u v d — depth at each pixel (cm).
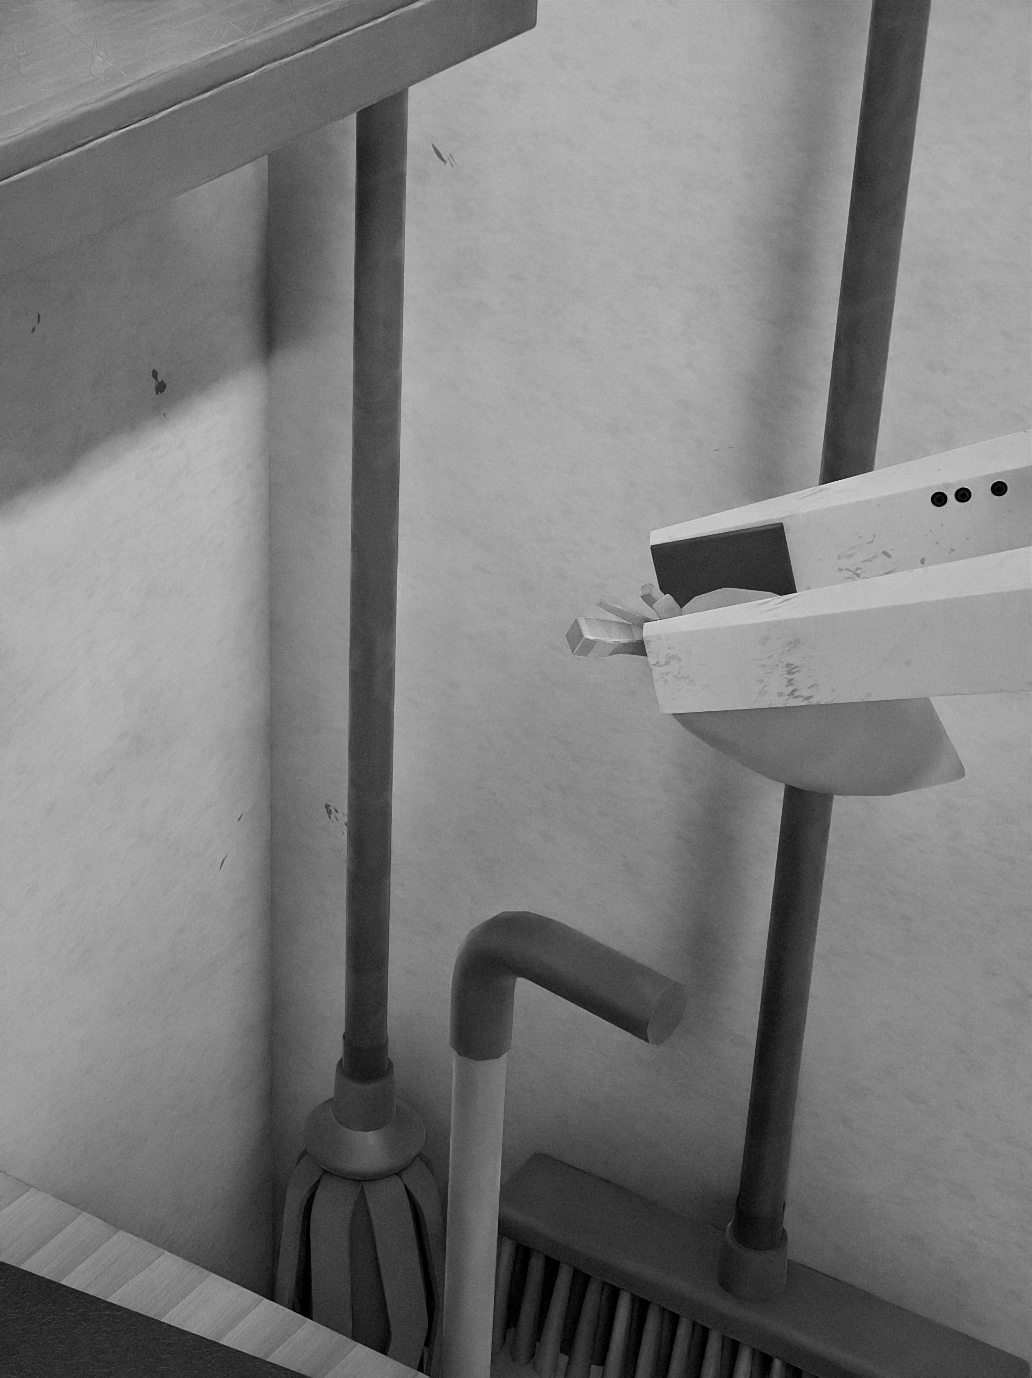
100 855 132.3
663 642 60.2
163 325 123.5
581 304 121.0
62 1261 70.2
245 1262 159.2
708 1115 138.4
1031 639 58.1
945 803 122.3
